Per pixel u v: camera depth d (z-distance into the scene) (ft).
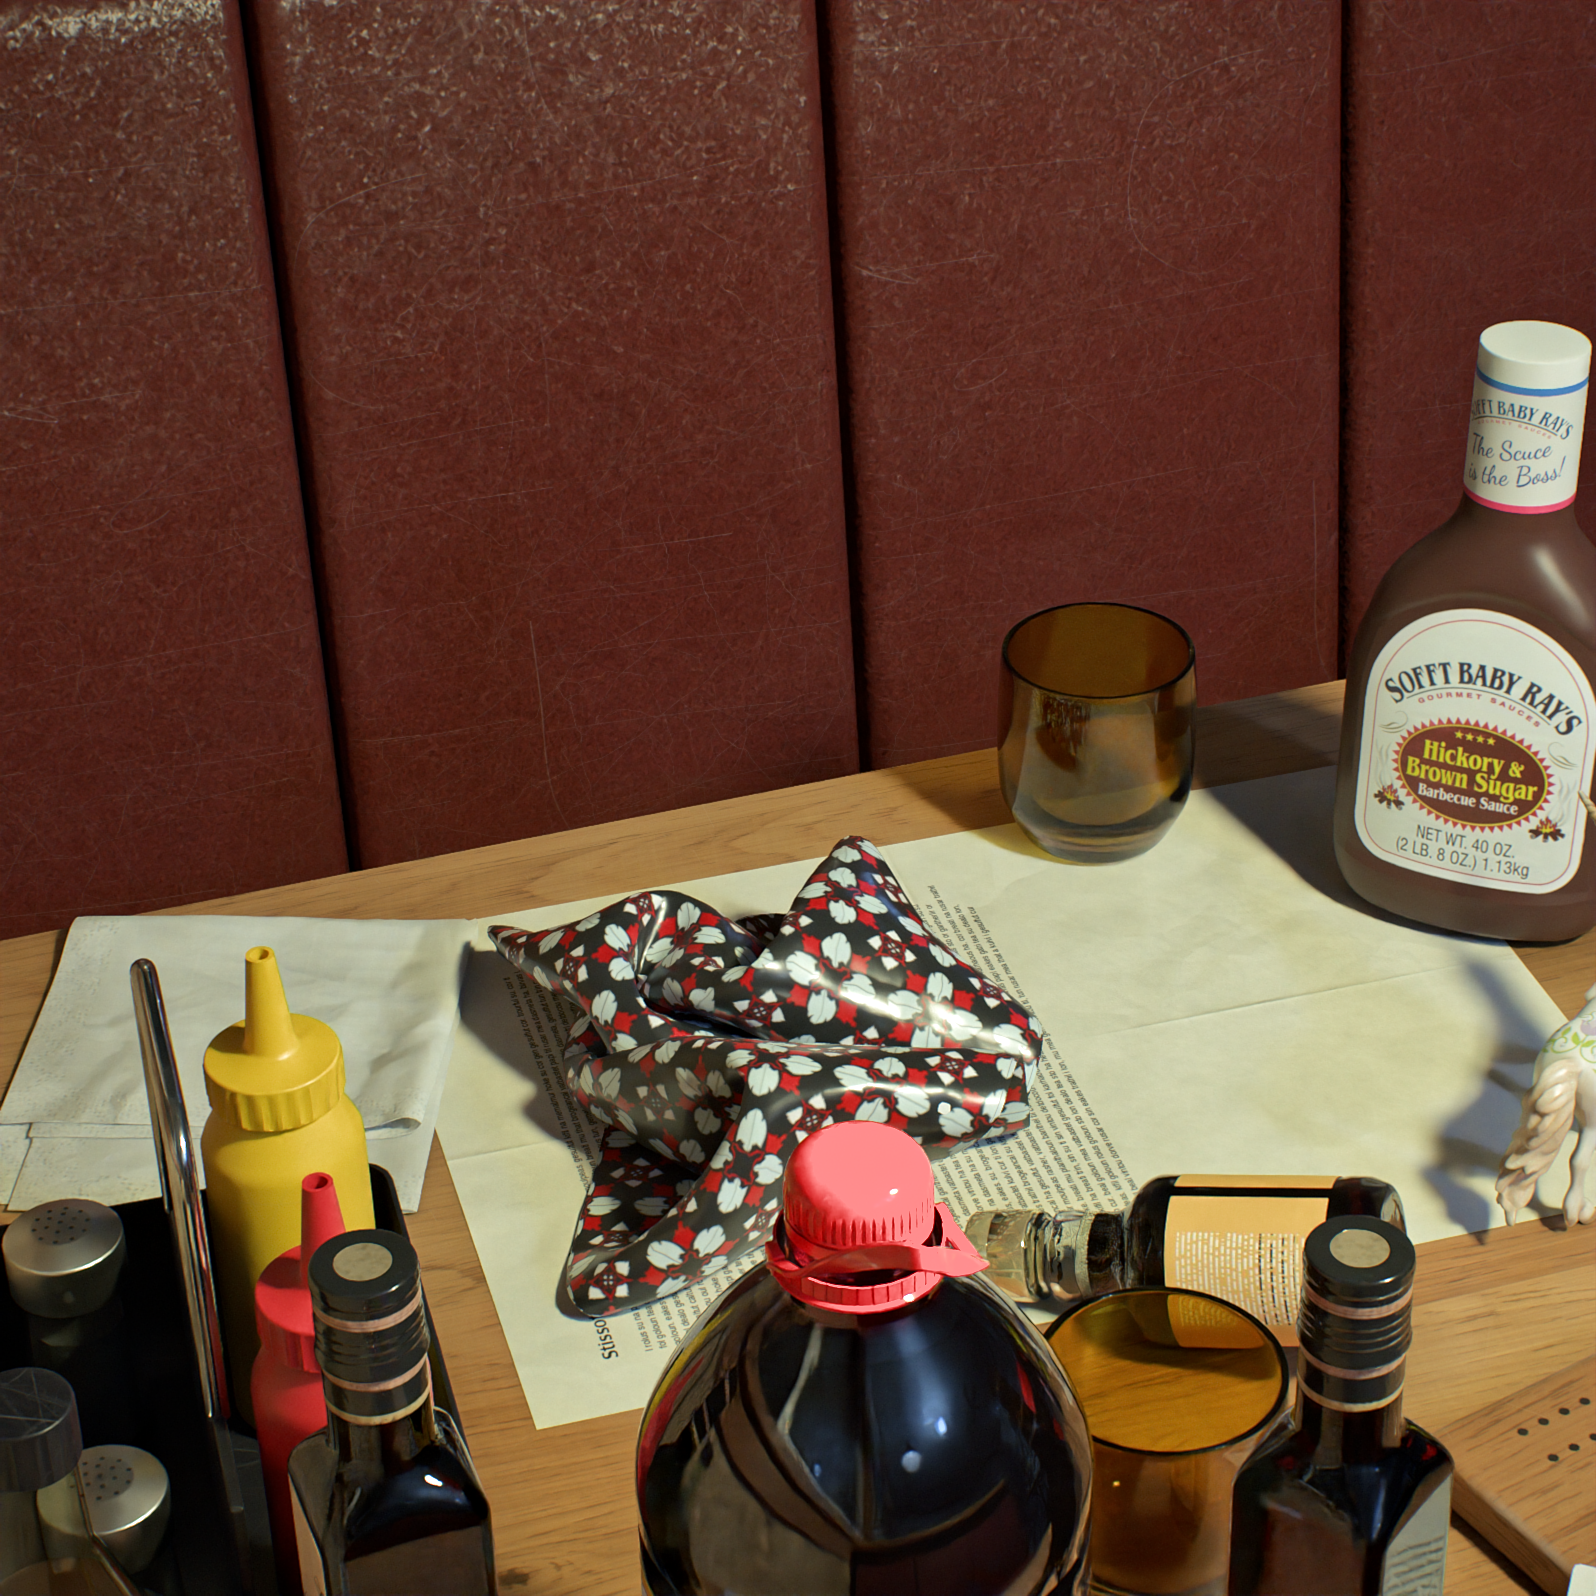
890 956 4.400
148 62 5.756
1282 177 6.434
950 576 6.557
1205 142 6.361
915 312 6.327
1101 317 6.438
